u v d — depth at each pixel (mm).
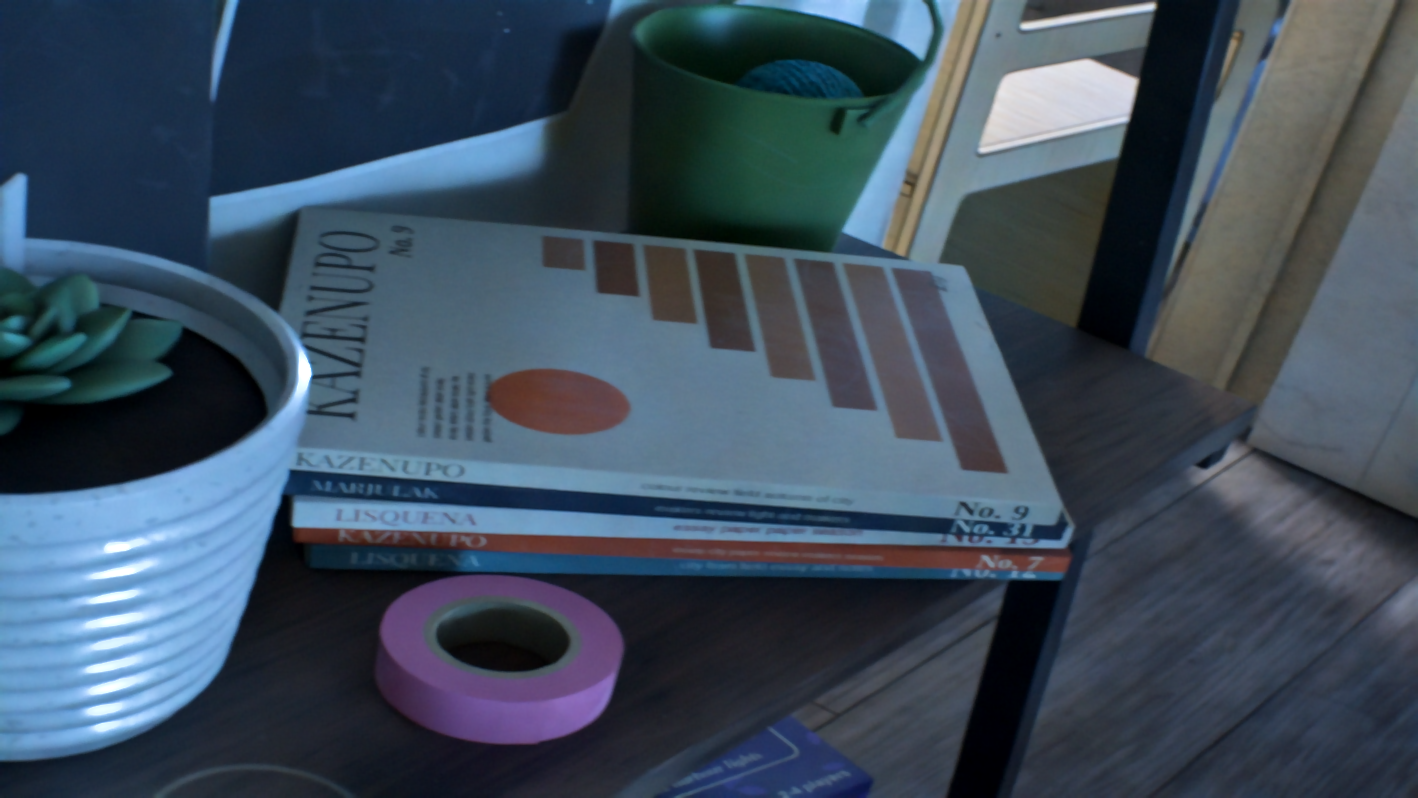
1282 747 1478
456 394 638
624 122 857
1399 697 1554
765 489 621
